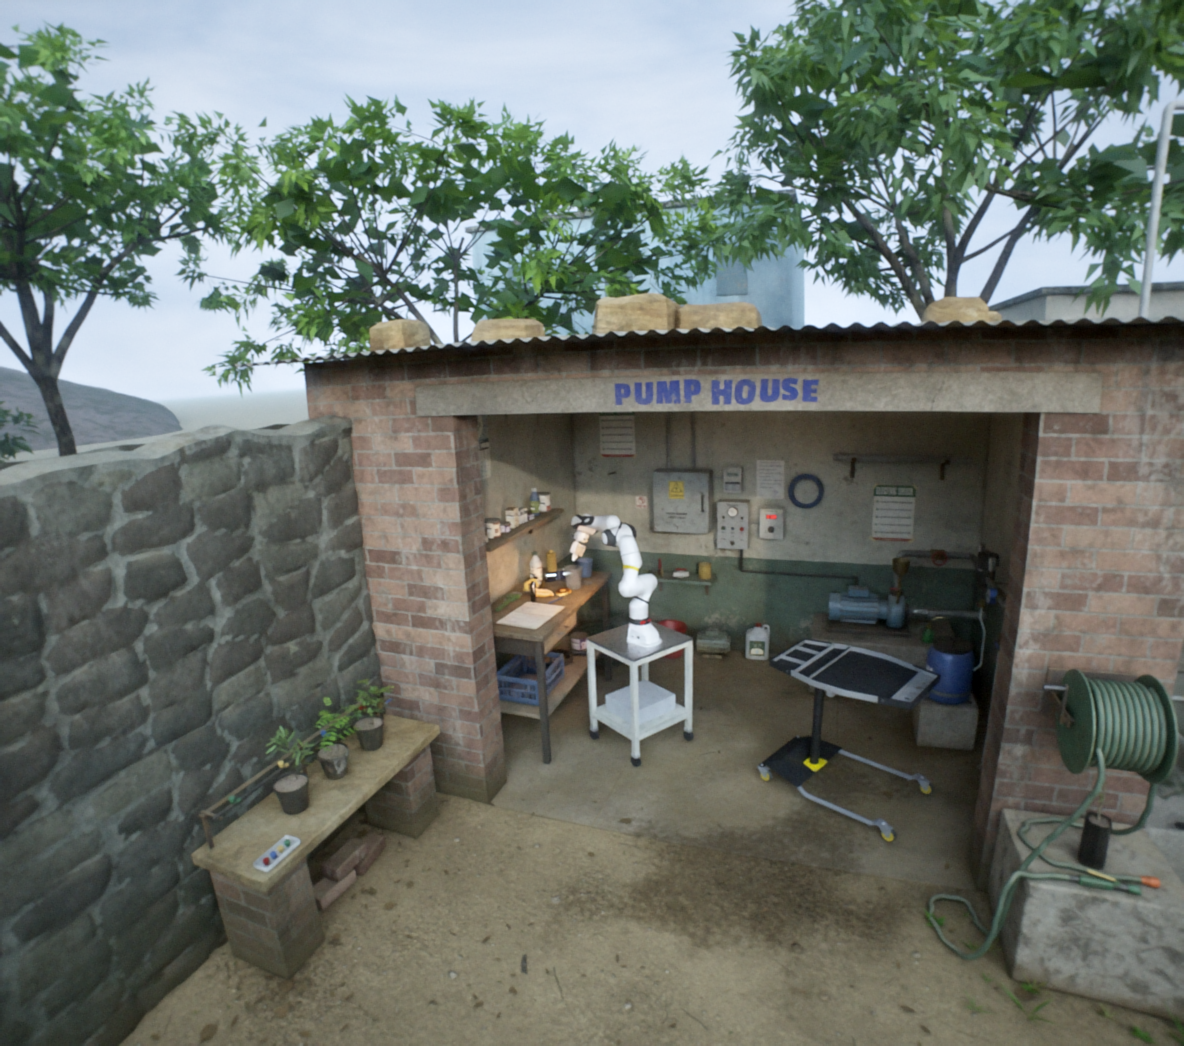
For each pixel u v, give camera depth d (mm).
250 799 2732
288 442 2911
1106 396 2164
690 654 3981
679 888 2879
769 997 2290
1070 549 2309
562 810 3479
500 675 4040
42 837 1921
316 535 3122
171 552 2365
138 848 2218
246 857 2359
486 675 3499
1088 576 2304
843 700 4487
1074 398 2191
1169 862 2429
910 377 2375
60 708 1975
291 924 2424
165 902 2325
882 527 4816
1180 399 2086
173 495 2363
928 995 2243
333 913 2758
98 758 2084
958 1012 2170
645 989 2358
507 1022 2235
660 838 3221
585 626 5582
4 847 1827
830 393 2489
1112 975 2135
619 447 5400
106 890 2117
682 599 5495
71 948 2005
